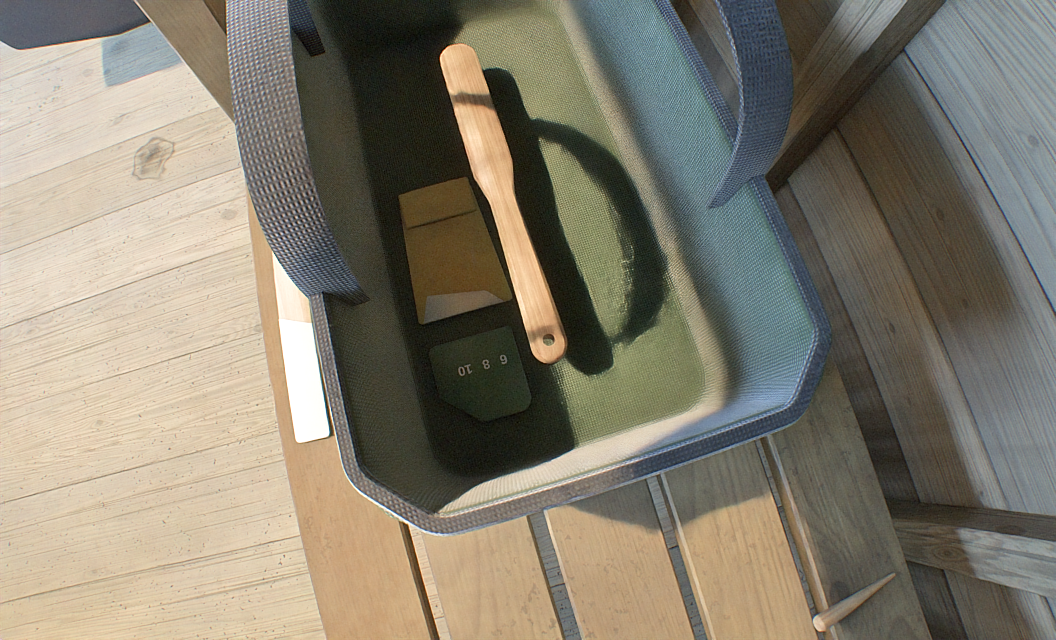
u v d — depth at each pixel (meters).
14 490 0.588
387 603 0.340
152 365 0.638
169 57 0.785
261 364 0.638
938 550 0.401
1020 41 0.271
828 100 0.413
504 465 0.357
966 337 0.377
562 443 0.363
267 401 0.625
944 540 0.391
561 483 0.221
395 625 0.335
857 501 0.355
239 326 0.652
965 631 0.437
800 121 0.454
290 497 0.594
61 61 0.794
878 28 0.330
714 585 0.342
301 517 0.356
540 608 0.339
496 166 0.376
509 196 0.369
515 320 0.387
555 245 0.404
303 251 0.212
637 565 0.347
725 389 0.330
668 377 0.375
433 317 0.386
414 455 0.308
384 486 0.221
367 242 0.350
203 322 0.654
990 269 0.340
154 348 0.644
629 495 0.360
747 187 0.263
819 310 0.240
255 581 0.565
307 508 0.357
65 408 0.620
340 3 0.403
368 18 0.429
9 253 0.686
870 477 0.360
